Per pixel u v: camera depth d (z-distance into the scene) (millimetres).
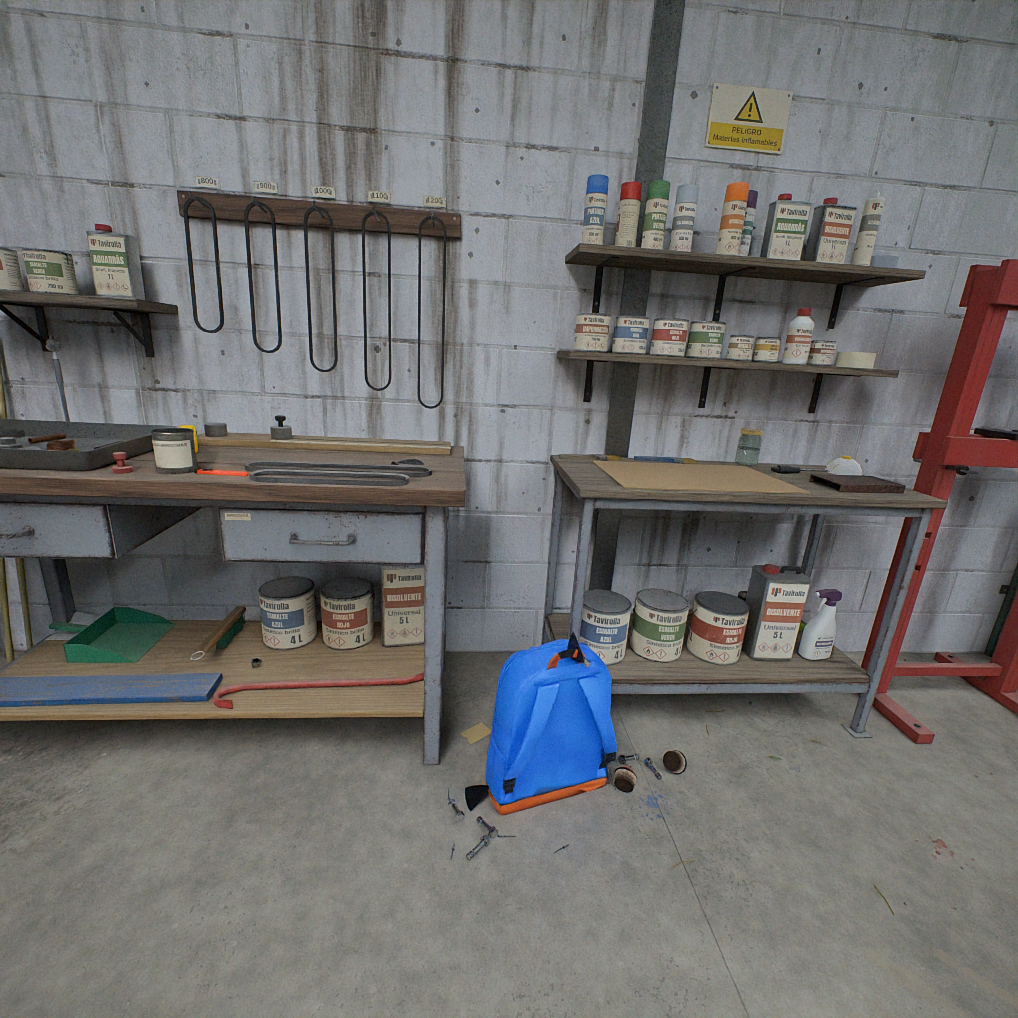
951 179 1730
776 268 1577
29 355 1656
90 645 1680
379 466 1399
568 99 1572
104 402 1716
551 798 1421
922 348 1894
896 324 1860
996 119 1690
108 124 1496
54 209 1546
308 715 1444
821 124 1649
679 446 1928
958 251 1802
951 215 1765
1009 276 1483
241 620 1825
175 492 1189
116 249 1475
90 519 1232
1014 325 1898
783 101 1616
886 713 1853
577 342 1658
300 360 1728
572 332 1775
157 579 1911
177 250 1603
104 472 1215
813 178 1695
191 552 1892
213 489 1194
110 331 1655
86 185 1534
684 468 1733
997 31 1613
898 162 1702
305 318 1691
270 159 1554
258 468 1296
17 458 1186
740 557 2089
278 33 1466
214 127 1519
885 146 1684
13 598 1888
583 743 1404
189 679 1511
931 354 1904
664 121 1597
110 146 1512
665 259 1537
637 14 1522
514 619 2085
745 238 1599
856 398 1930
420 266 1598
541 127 1588
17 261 1488
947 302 1853
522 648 2130
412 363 1761
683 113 1608
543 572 2034
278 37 1469
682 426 1906
